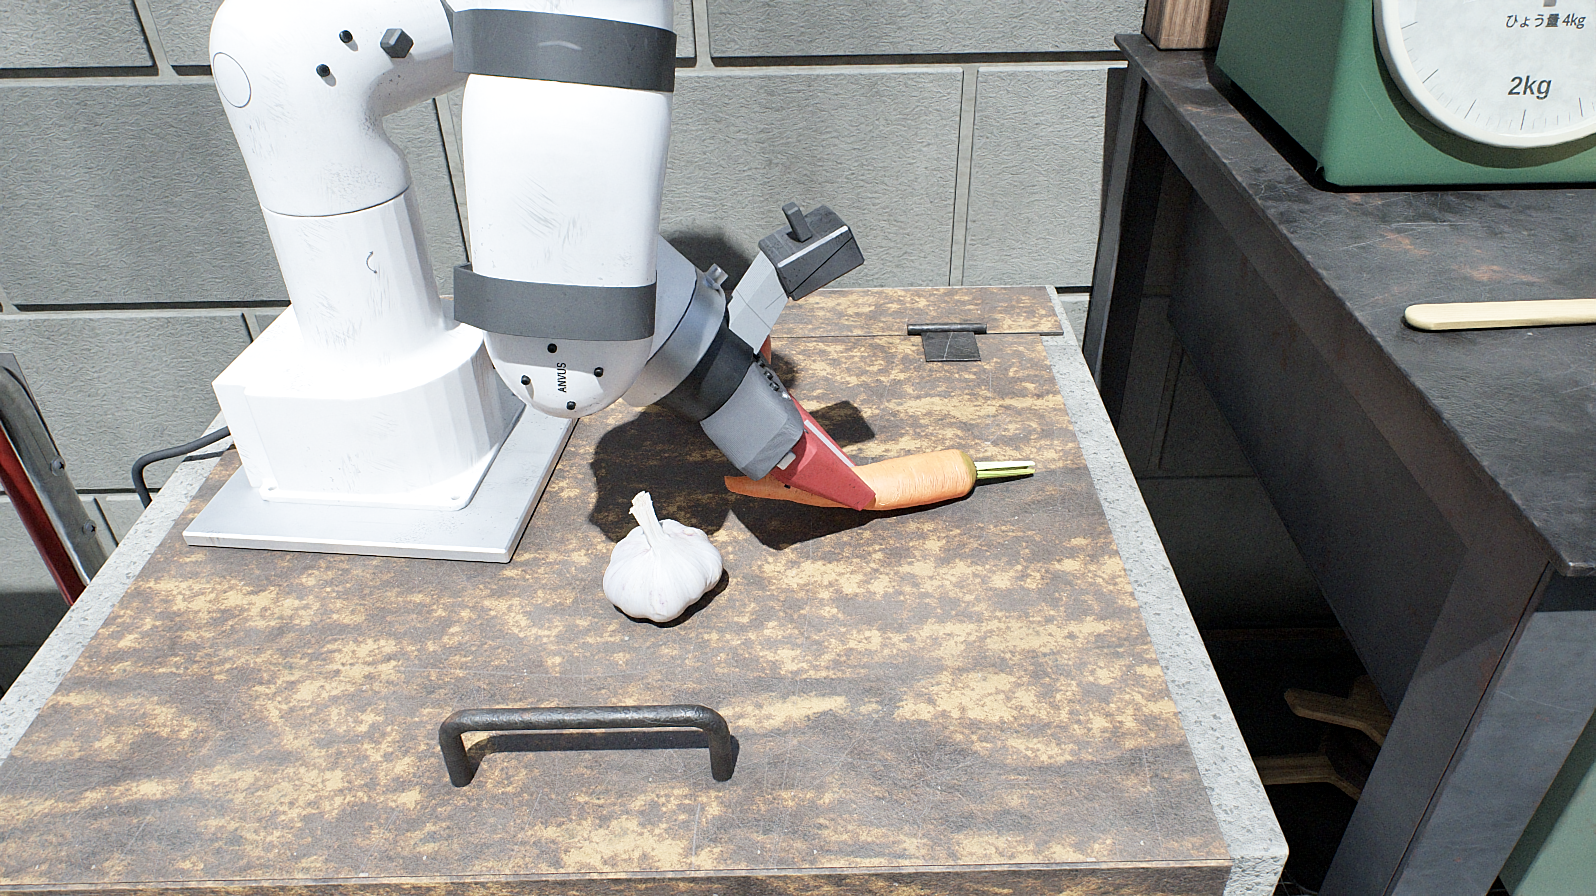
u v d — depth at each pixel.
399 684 0.560
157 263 0.910
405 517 0.652
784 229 0.583
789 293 0.562
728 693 0.552
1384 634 0.549
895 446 0.724
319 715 0.544
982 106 0.846
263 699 0.553
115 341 0.952
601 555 0.639
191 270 0.915
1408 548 0.526
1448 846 0.439
